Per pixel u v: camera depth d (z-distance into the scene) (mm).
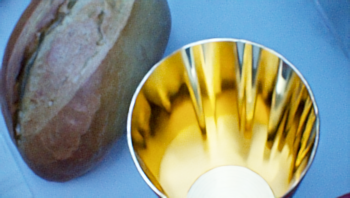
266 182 551
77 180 567
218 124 508
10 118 533
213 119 501
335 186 551
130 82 524
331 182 552
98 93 513
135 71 525
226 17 605
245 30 600
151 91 437
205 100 480
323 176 554
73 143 520
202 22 605
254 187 550
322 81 580
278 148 499
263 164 535
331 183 552
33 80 521
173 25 606
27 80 525
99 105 514
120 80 519
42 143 523
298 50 591
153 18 539
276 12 603
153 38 536
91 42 516
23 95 528
